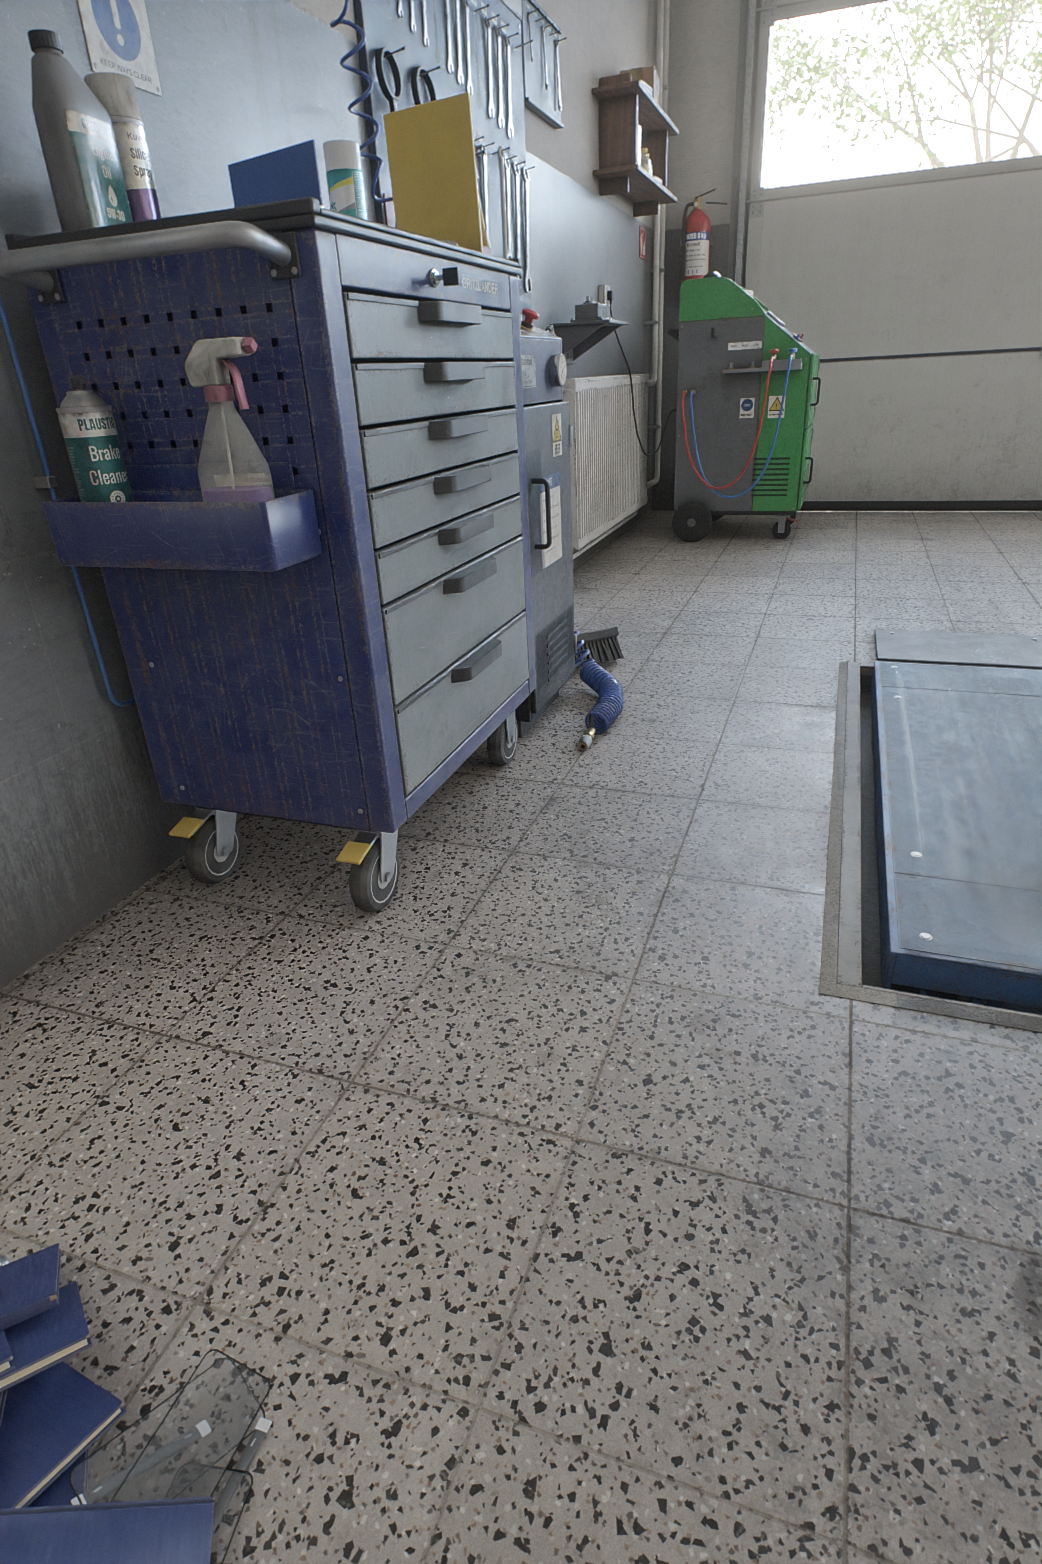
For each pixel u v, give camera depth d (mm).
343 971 1285
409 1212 906
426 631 1352
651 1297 810
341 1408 736
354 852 1337
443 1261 854
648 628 2908
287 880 1532
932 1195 893
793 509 4101
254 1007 1220
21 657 1262
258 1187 944
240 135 1579
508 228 2707
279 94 1669
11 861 1282
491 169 2567
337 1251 869
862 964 1365
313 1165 967
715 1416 715
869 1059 1071
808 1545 634
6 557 1223
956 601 3025
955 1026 1116
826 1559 626
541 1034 1141
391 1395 743
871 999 1168
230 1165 973
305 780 1340
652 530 4679
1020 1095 1007
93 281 1097
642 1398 731
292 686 1269
